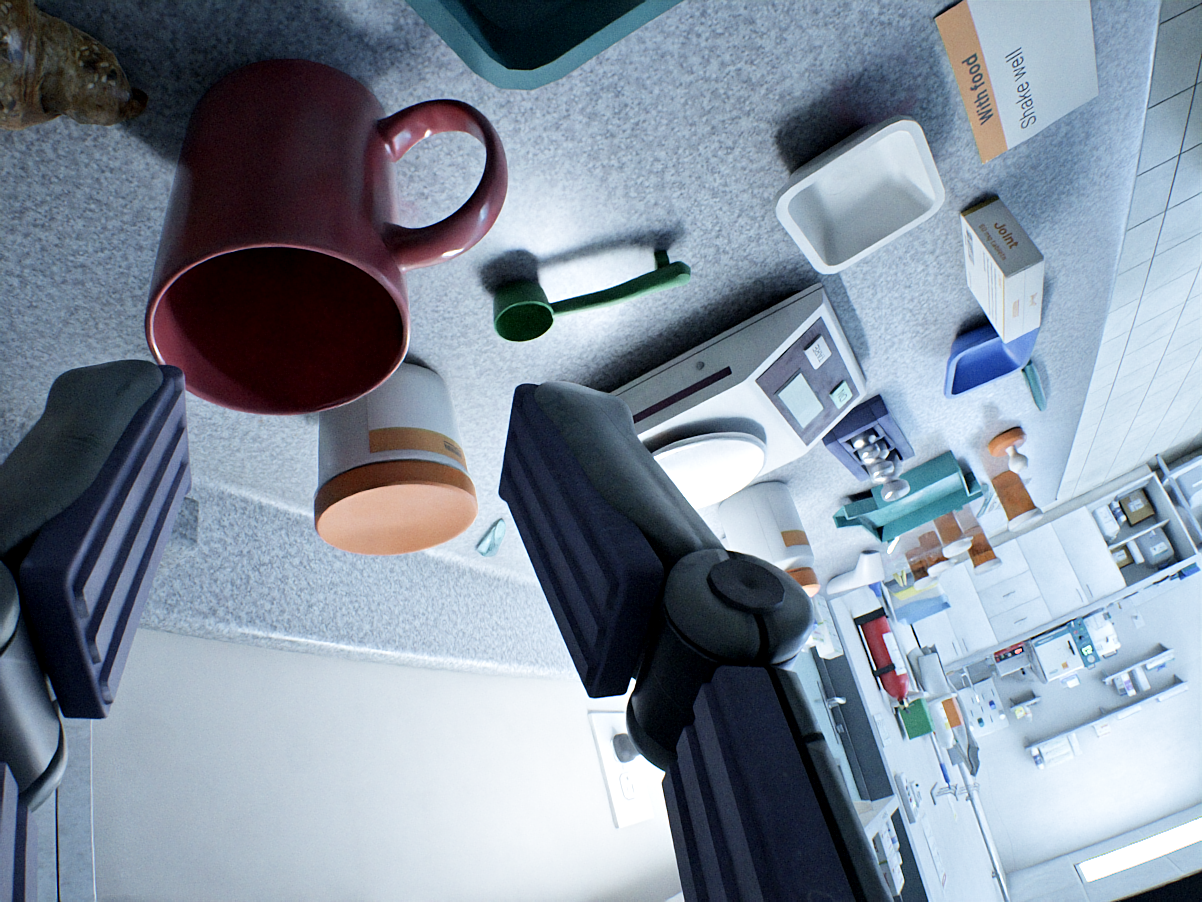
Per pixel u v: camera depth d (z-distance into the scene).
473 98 0.248
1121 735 4.795
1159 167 1.738
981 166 0.339
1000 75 0.283
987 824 5.048
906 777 2.346
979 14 0.253
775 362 0.394
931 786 2.855
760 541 0.617
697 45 0.249
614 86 0.258
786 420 0.448
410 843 0.451
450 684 0.572
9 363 0.287
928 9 0.250
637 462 0.069
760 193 0.327
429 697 0.543
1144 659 4.889
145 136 0.219
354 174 0.198
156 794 0.317
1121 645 5.025
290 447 0.414
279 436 0.401
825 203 0.339
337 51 0.217
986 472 0.808
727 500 0.650
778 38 0.252
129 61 0.194
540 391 0.079
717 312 0.403
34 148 0.206
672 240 0.343
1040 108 0.305
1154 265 2.236
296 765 0.405
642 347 0.416
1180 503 5.014
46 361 0.294
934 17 0.254
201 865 0.318
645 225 0.329
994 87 0.290
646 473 0.068
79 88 0.173
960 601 5.332
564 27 0.215
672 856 0.741
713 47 0.251
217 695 0.380
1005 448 0.706
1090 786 4.789
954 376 0.532
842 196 0.337
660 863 0.713
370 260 0.185
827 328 0.400
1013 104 0.301
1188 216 1.997
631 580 0.054
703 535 0.060
